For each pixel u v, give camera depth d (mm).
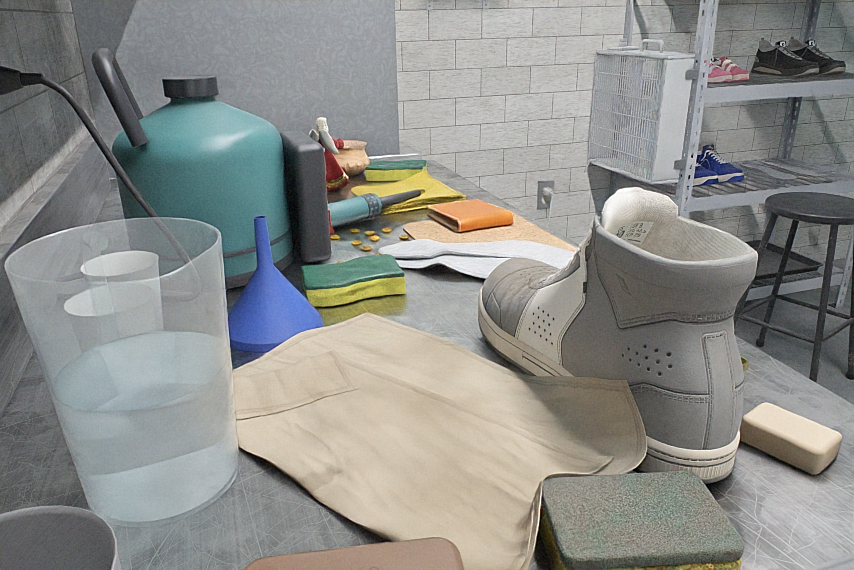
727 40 2680
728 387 401
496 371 566
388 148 1448
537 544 383
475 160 2529
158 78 1260
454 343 611
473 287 744
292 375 545
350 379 549
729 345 404
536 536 355
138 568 372
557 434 479
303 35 1311
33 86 833
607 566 332
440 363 576
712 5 2101
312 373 552
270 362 589
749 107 2832
